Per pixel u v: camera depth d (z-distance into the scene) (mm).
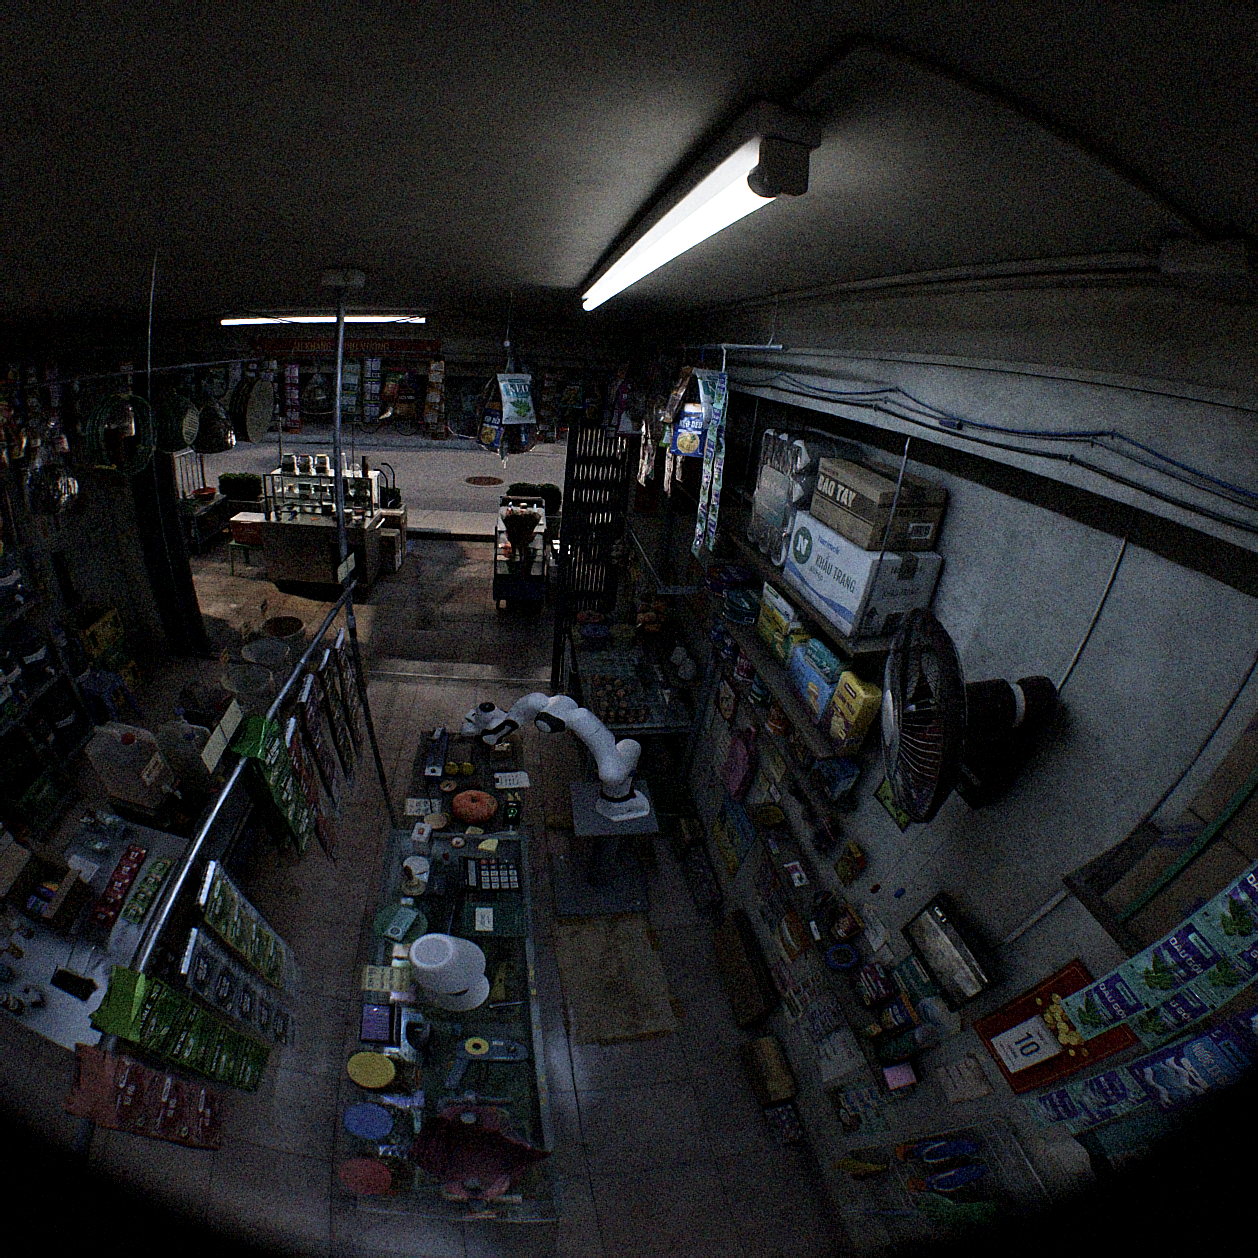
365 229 694
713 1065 1108
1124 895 311
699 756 2602
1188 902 220
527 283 1354
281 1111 590
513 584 5112
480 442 1881
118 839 1224
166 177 356
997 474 973
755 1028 1292
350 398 3012
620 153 390
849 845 1206
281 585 5083
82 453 2802
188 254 749
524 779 2156
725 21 180
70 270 695
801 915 1188
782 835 1533
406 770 2914
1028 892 611
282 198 494
